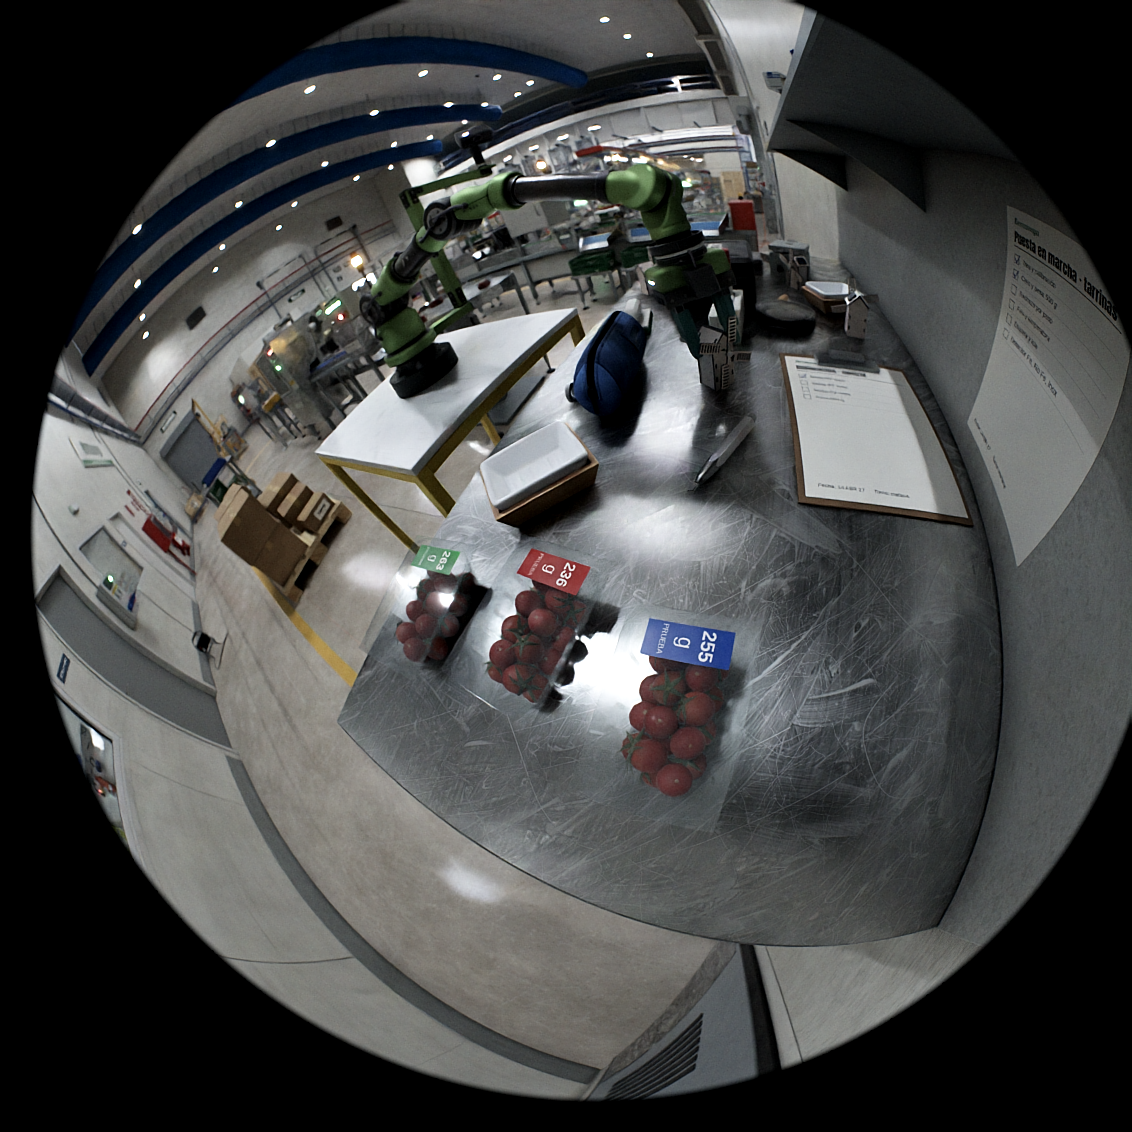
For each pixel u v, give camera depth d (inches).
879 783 6.18
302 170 197.82
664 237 11.64
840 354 16.28
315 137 110.94
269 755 47.06
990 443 8.14
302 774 43.60
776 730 8.36
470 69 146.83
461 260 143.47
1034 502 5.24
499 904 27.80
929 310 11.75
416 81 126.54
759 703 8.99
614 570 13.06
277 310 417.07
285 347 94.33
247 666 65.78
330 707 52.09
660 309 26.79
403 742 10.83
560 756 9.58
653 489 14.83
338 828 36.25
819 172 18.39
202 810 19.04
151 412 220.63
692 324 14.99
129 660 26.61
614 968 19.43
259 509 61.27
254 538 60.82
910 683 7.48
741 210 86.77
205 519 206.24
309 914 18.13
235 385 392.39
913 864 3.84
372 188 461.79
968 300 7.30
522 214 112.59
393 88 118.55
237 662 68.28
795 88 3.13
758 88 43.42
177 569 107.95
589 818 8.20
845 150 7.27
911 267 12.26
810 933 3.84
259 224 258.06
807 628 9.79
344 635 61.95
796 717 8.37
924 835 4.31
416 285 158.56
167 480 270.86
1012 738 3.87
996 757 4.28
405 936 22.90
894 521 10.69
